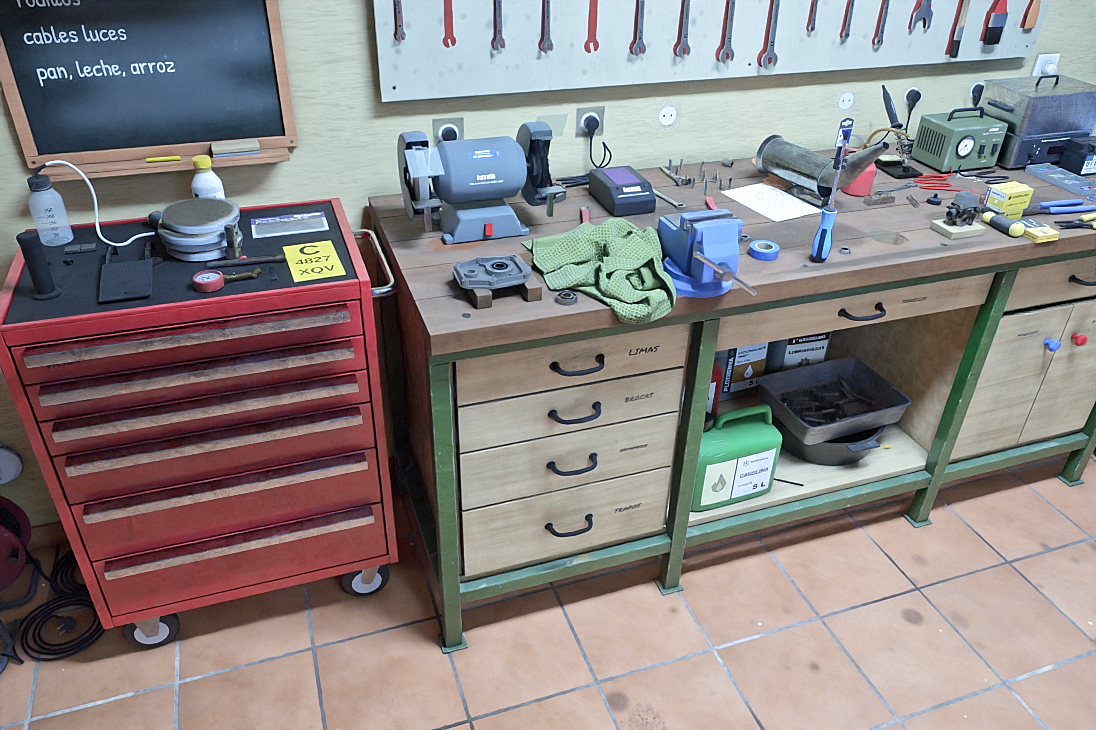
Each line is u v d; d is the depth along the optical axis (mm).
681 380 1854
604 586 2210
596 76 2058
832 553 2331
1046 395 2352
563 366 1722
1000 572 2288
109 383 1551
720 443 2087
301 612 2112
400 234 1869
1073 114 2280
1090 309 2213
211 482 1763
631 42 2042
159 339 1533
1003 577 2273
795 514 2220
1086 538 2409
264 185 1969
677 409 1896
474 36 1911
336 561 2004
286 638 2045
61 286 1602
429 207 1726
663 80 2123
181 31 1741
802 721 1893
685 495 2024
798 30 2176
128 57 1733
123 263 1638
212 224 1672
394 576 2219
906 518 2451
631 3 1992
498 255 1793
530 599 2167
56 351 1484
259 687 1930
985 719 1910
